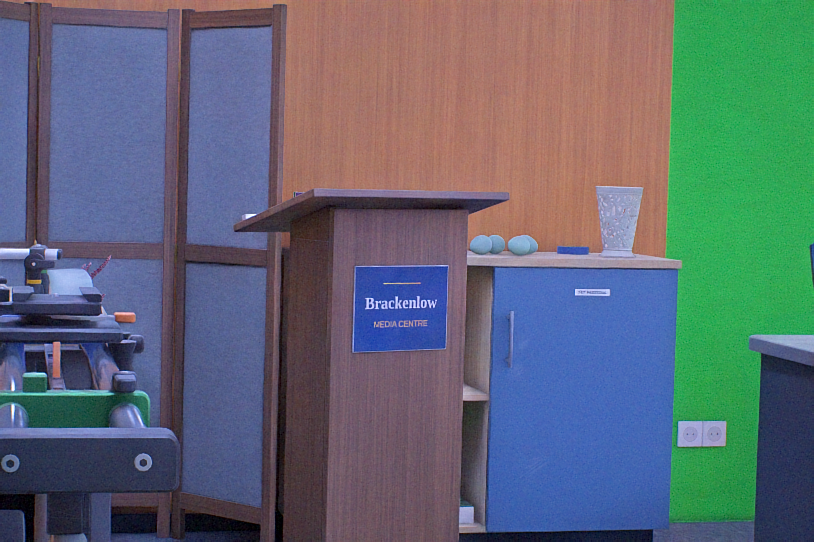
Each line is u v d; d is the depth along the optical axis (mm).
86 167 5295
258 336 5157
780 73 5857
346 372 4128
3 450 984
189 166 5323
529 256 5349
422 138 5607
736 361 5887
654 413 5361
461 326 4296
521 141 5679
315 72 5520
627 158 5760
